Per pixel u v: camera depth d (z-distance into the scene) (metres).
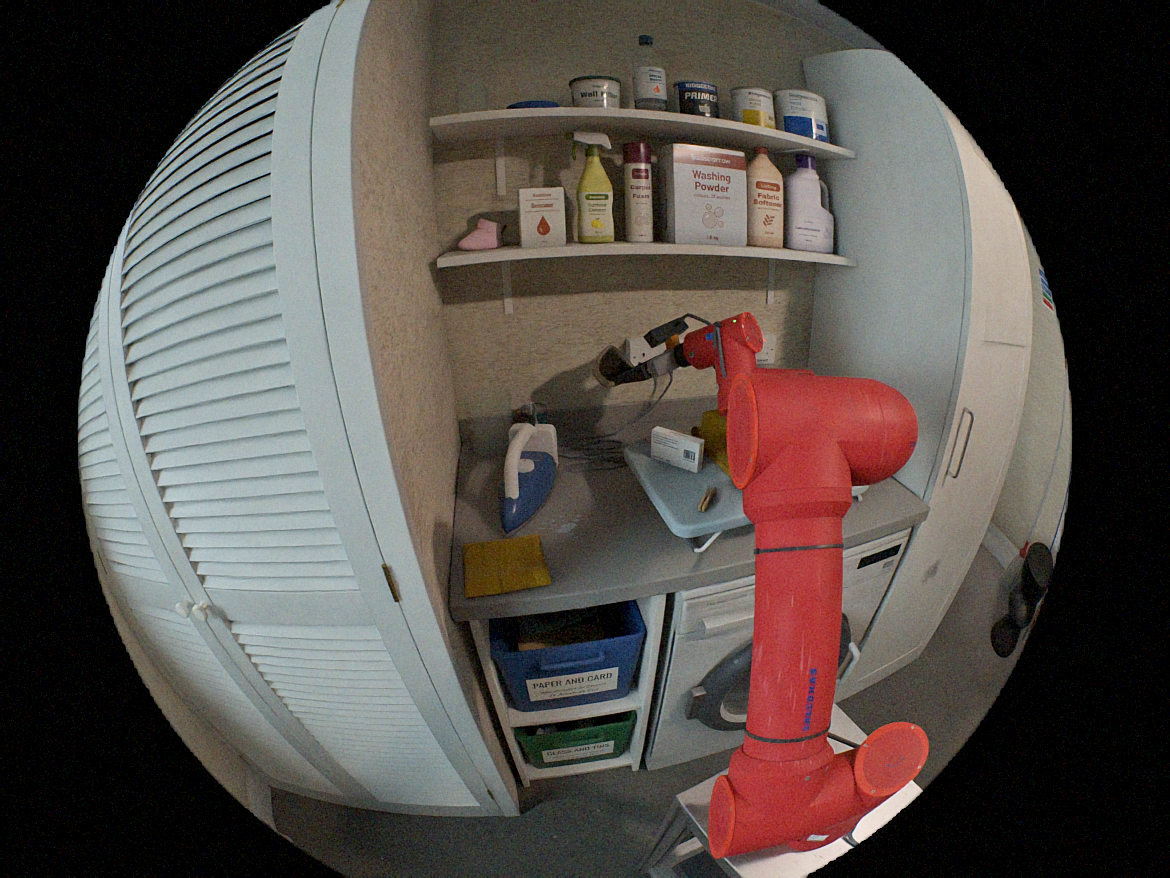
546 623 1.170
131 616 0.541
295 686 0.665
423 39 0.649
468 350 1.172
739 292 1.218
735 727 1.019
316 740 0.749
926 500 0.869
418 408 0.699
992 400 0.787
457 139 0.910
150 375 0.409
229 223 0.361
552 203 0.918
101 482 0.429
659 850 0.615
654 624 0.851
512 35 0.824
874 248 0.934
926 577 1.018
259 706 0.680
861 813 0.276
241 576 0.541
